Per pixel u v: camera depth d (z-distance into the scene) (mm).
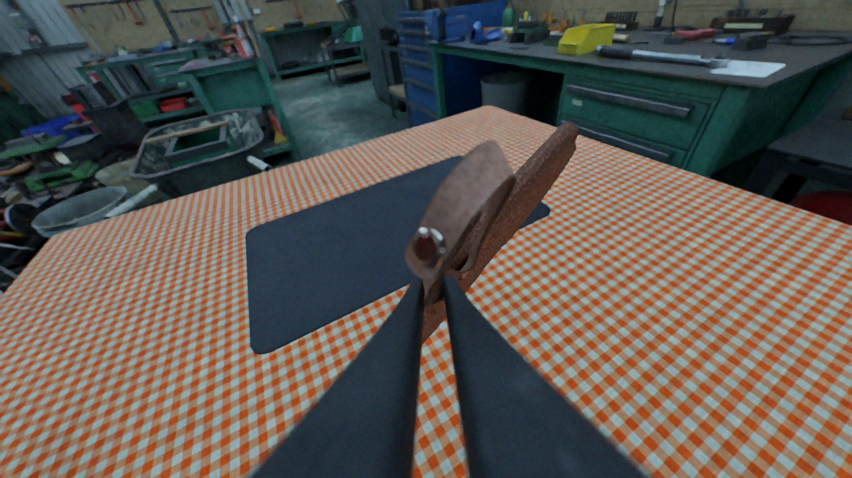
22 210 1461
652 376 321
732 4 1120
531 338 370
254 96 2400
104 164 2438
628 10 1428
